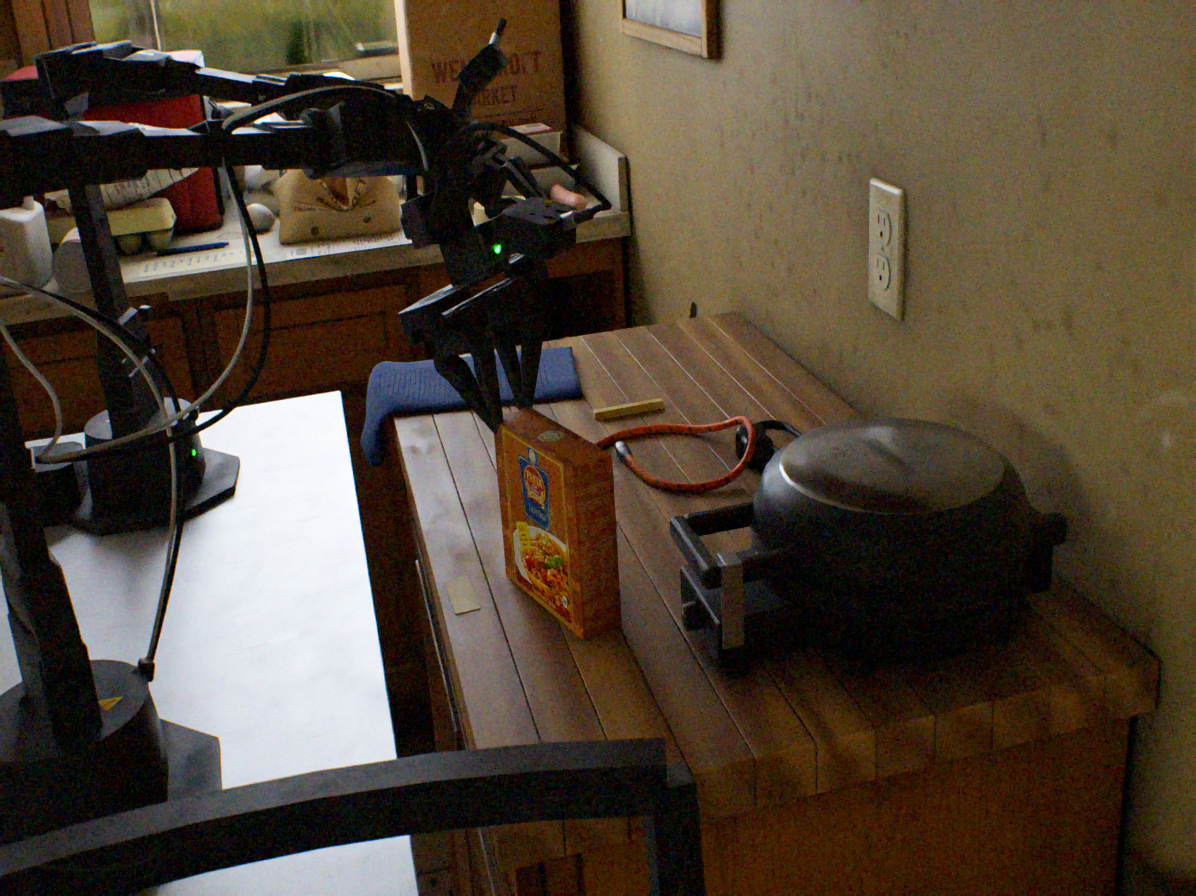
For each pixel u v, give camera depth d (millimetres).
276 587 1238
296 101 839
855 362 1345
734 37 1579
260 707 1050
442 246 1003
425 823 573
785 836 869
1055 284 962
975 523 859
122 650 1151
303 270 2075
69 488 1420
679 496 1192
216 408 2141
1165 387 851
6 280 864
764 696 887
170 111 2226
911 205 1175
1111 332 901
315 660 1110
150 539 1359
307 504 1410
